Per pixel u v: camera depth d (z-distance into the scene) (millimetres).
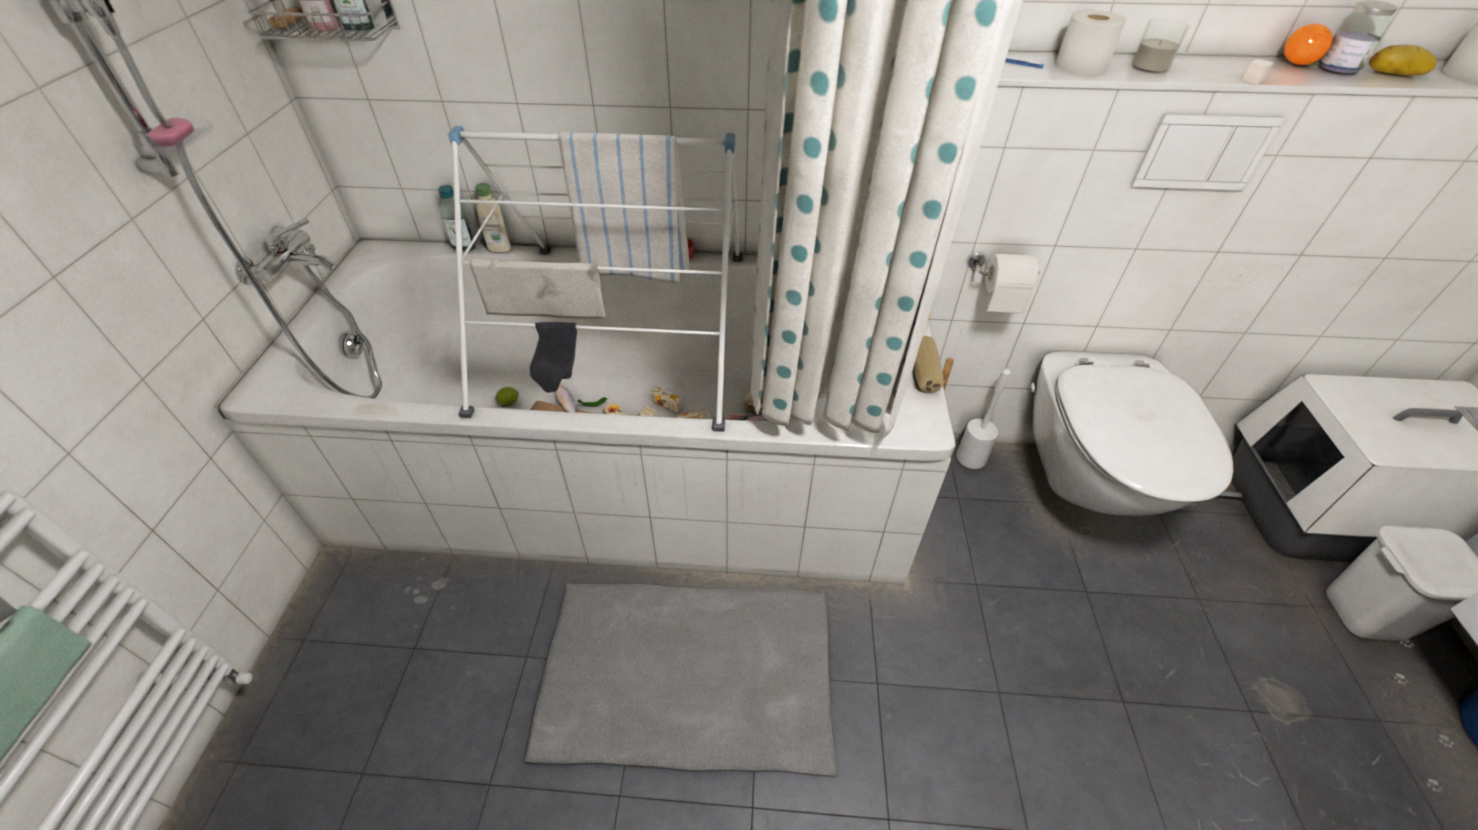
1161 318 1829
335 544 1948
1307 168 1510
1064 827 1451
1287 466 2109
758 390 1392
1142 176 1542
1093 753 1555
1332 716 1610
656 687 1661
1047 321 1866
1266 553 1927
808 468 1532
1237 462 2074
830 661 1711
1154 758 1547
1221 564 1903
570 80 1672
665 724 1597
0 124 1090
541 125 1760
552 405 2063
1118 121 1469
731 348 2143
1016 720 1607
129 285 1324
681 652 1723
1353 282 1706
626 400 2144
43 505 1186
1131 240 1670
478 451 1582
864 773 1527
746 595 1831
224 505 1590
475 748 1569
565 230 1983
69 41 1189
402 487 1713
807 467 1530
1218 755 1550
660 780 1519
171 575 1455
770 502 1637
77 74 1205
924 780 1517
